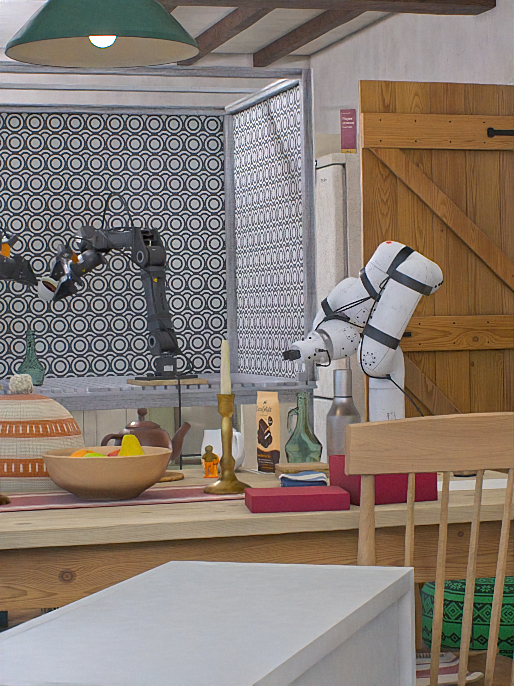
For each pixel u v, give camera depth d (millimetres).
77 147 5619
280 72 4876
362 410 7428
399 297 3509
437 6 7165
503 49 7130
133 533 2704
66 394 4696
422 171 6375
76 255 5167
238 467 3578
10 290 5558
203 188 5749
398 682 2141
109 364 5659
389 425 2585
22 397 3323
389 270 3619
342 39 9204
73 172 5616
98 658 1617
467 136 6412
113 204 5657
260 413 3529
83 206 5627
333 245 7390
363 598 1931
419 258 3608
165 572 2159
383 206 6326
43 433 3254
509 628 5004
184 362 5736
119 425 8900
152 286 4885
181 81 9580
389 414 3627
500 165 6481
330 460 2987
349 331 3672
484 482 3234
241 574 2130
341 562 2870
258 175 5461
